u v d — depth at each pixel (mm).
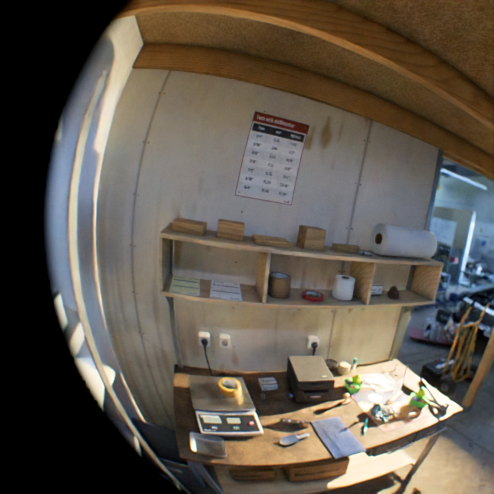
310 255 1122
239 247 953
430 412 1207
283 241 1129
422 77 876
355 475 1122
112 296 773
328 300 1268
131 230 853
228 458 548
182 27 646
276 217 1284
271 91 1160
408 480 1226
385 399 1303
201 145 1021
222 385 888
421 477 1261
